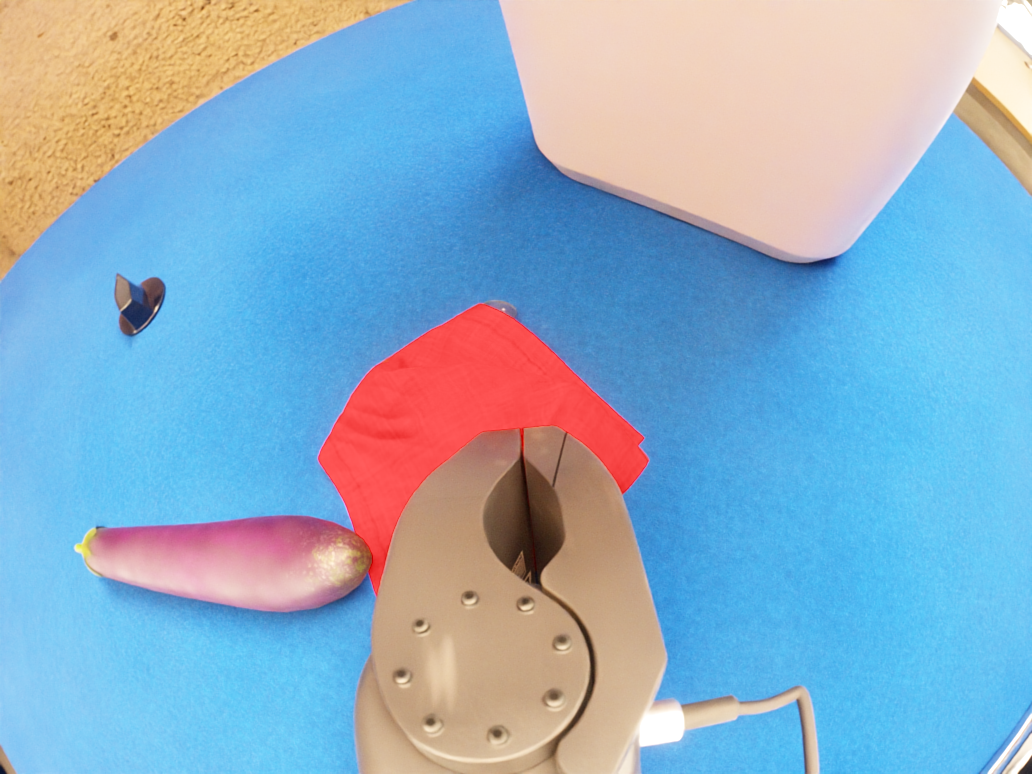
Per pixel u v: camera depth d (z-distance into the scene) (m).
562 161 0.290
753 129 0.190
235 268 0.323
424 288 0.288
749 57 0.157
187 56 0.676
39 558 0.244
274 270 0.314
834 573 0.191
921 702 0.149
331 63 0.444
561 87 0.232
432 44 0.426
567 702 0.075
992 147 1.426
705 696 0.178
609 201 0.299
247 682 0.202
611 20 0.176
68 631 0.218
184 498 0.251
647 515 0.218
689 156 0.228
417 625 0.091
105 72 0.579
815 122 0.165
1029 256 0.241
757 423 0.228
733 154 0.210
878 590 0.182
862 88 0.136
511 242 0.294
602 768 0.063
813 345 0.240
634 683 0.077
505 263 0.288
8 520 0.262
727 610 0.194
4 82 0.390
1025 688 0.118
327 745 0.186
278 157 0.375
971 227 0.259
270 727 0.191
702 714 0.089
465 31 0.431
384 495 0.235
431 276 0.291
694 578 0.202
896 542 0.190
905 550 0.187
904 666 0.162
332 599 0.187
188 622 0.218
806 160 0.186
